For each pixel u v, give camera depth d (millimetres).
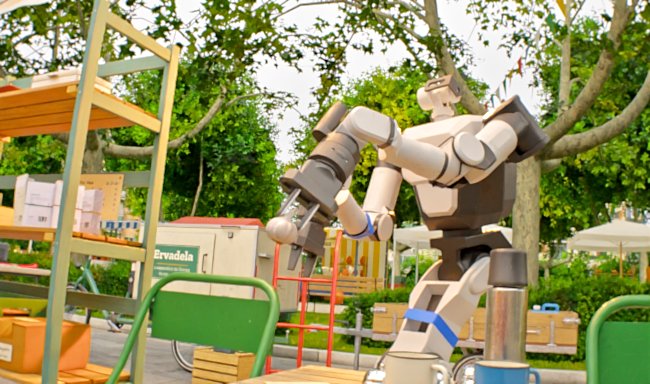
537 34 5666
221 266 4461
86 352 1468
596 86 6346
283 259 4805
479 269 1449
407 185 24562
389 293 6543
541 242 40888
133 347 1449
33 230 1262
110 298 1534
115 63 1703
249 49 8800
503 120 1314
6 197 32606
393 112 23804
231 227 4486
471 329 3626
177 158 11374
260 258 4431
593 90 6382
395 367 816
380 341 6402
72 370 1401
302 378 1047
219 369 3877
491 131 1276
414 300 1480
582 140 7432
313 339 7001
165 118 1563
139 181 1568
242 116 26528
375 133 1099
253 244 4380
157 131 1535
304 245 1348
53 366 1178
